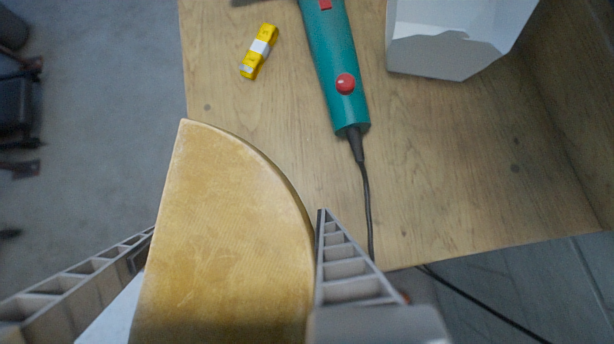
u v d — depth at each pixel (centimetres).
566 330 48.5
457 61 35.6
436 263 106.8
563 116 36.7
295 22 46.4
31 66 161.9
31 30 168.6
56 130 151.6
